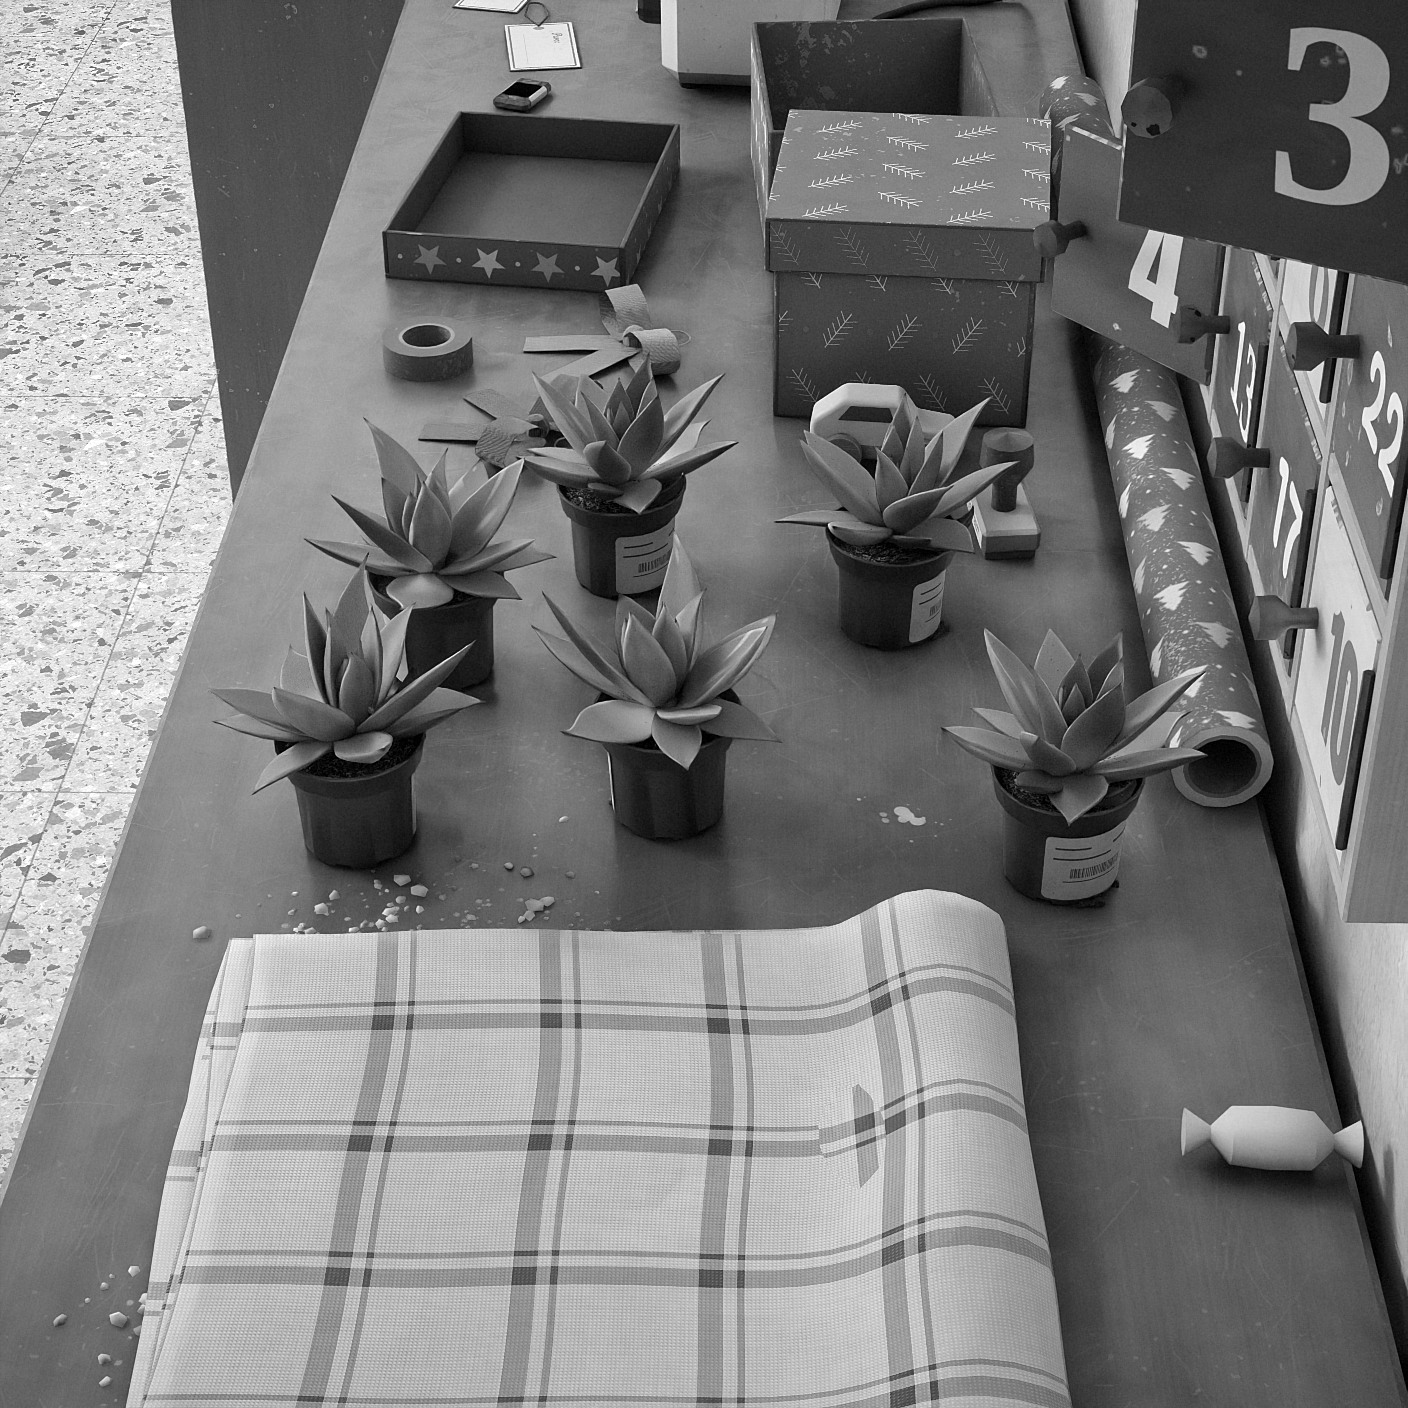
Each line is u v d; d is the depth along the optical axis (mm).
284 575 1239
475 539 1135
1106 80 1727
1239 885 1045
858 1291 853
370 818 1041
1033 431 1349
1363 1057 951
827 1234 880
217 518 2966
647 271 1506
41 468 3061
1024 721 1013
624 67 1763
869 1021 958
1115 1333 855
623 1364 839
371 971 994
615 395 1188
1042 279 1298
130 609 2811
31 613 2806
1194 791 1083
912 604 1169
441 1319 855
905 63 1610
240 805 1092
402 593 1116
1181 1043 969
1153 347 893
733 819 1082
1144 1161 920
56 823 2504
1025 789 982
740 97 1719
